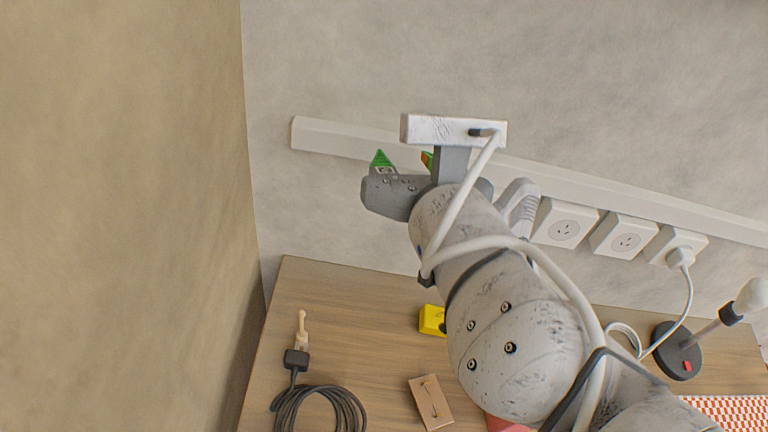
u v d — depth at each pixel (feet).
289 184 2.130
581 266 2.367
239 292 2.285
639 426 0.422
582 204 1.868
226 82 1.477
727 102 1.389
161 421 1.319
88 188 0.770
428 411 1.999
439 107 1.674
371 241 2.412
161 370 1.291
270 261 2.706
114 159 0.851
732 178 1.678
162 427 1.332
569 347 0.562
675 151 1.634
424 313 2.342
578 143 1.702
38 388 0.653
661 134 1.583
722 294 2.438
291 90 1.692
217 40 1.293
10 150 0.529
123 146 0.879
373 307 2.459
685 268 1.909
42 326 0.663
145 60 0.887
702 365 2.424
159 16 0.893
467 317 0.715
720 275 2.275
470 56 1.479
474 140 1.112
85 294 0.808
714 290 2.411
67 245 0.724
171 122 1.105
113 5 0.703
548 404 0.563
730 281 2.312
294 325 2.317
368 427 2.004
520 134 1.717
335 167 2.004
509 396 0.568
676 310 2.650
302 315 1.979
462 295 0.788
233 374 2.402
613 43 1.329
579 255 2.289
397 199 1.239
